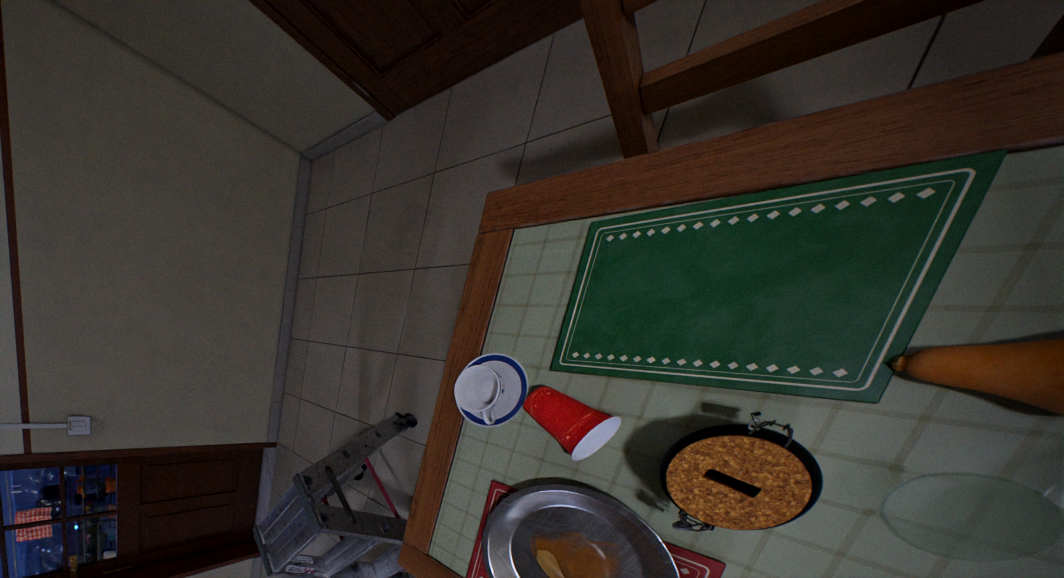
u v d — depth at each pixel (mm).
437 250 1543
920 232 317
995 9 634
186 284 1973
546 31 1161
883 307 332
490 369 567
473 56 1298
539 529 576
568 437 485
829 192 353
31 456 1759
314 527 1045
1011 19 624
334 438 2156
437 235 1540
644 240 462
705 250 420
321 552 2311
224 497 2770
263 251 2191
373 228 1832
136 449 2065
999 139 292
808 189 362
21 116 1410
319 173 2162
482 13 1139
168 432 2158
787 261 374
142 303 1867
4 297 1534
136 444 2062
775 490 315
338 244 2052
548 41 1181
